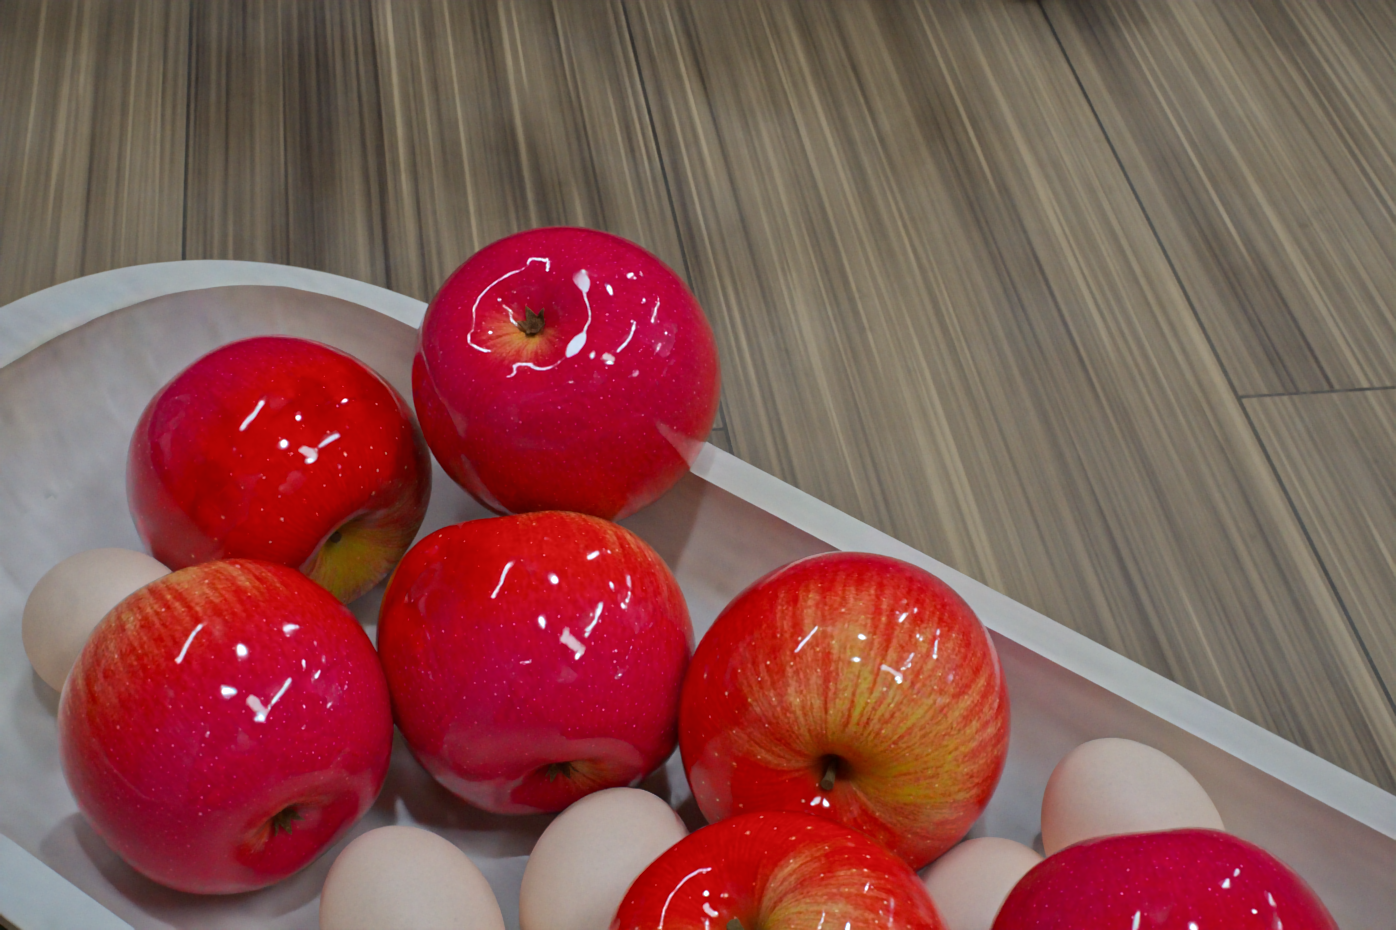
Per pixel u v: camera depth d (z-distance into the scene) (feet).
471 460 1.870
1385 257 2.707
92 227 2.625
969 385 2.488
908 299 2.599
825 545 1.964
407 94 2.867
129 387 2.197
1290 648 2.210
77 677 1.755
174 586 1.767
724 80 2.928
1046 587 2.257
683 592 2.065
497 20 3.011
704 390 1.903
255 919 1.850
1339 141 2.892
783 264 2.637
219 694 1.700
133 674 1.716
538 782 1.846
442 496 2.179
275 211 2.666
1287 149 2.872
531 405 1.823
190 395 1.951
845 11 3.073
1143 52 3.032
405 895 1.707
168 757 1.692
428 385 1.877
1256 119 2.921
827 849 1.608
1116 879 1.529
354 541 2.022
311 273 2.210
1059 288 2.629
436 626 1.791
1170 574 2.279
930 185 2.773
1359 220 2.762
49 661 1.912
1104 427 2.446
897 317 2.573
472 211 2.685
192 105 2.824
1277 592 2.267
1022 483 2.371
